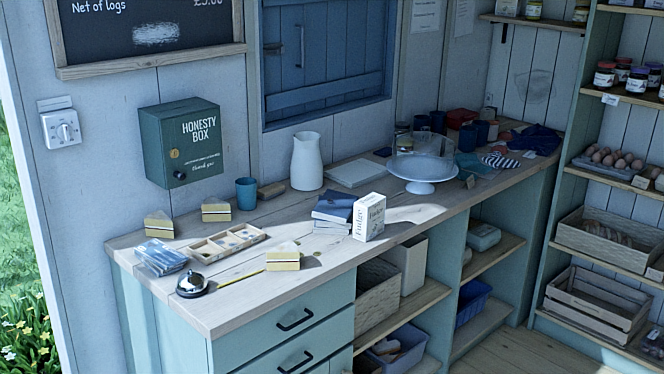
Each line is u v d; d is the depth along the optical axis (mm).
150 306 1644
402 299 2215
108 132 1657
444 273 2297
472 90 2930
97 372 1888
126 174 1738
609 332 2552
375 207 1761
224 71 1865
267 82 2061
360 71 2379
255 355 1557
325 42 2194
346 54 2292
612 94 2256
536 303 2775
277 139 2116
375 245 1762
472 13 2716
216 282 1565
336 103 2340
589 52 2297
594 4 2209
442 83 2715
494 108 2928
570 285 2893
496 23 2862
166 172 1682
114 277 1794
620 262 2434
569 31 2454
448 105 2822
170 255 1623
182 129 1674
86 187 1663
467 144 2447
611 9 2174
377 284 2184
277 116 2144
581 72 2315
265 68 2035
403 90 2540
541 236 2718
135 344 1828
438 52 2631
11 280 3676
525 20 2602
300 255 1695
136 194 1783
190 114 1677
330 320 1746
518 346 2733
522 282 2744
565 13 2609
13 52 1422
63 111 1531
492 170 2313
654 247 2392
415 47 2504
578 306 2622
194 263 1649
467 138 2436
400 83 2497
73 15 1481
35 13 1429
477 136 2525
